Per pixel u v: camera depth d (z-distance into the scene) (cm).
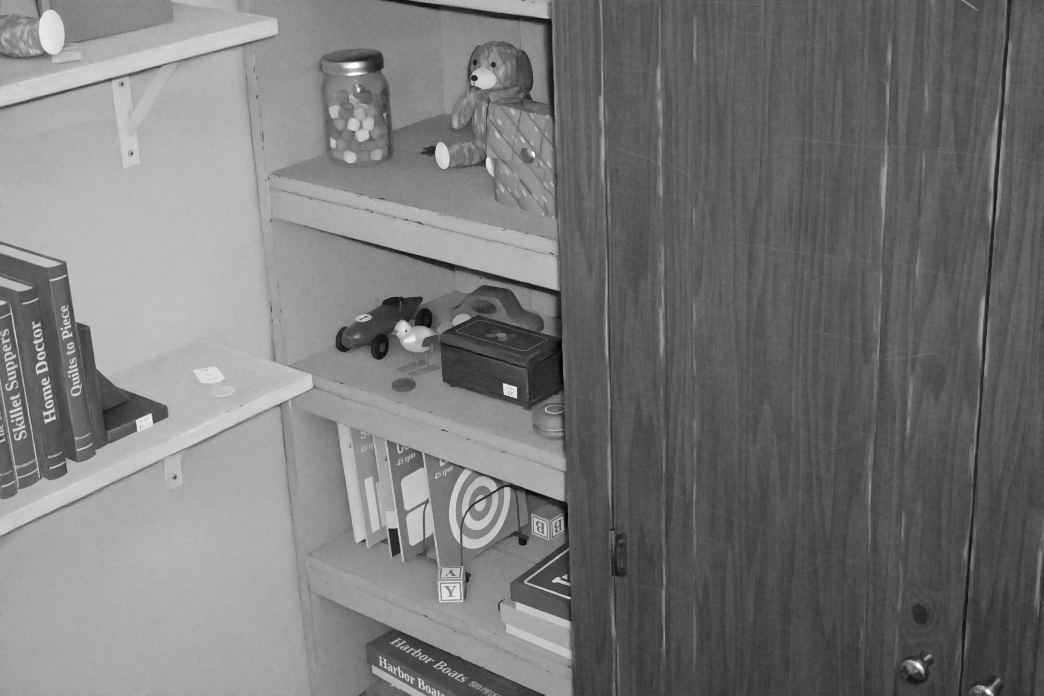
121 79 191.3
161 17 179.7
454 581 214.3
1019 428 130.9
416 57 224.0
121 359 200.9
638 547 161.8
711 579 157.3
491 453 198.1
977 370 131.6
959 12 122.9
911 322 134.8
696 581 158.7
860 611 147.2
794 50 133.1
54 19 164.0
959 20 123.1
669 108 143.3
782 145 136.7
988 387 131.5
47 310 172.3
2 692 198.2
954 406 134.0
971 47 123.2
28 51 165.1
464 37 223.9
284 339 216.5
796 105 134.6
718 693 161.6
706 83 139.5
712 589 157.7
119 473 178.2
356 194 198.6
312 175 206.0
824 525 146.6
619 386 156.5
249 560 225.3
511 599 204.9
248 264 213.4
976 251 128.3
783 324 142.4
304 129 211.1
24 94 159.0
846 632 149.0
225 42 176.5
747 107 137.7
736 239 142.7
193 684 222.3
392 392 208.7
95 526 203.5
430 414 202.8
